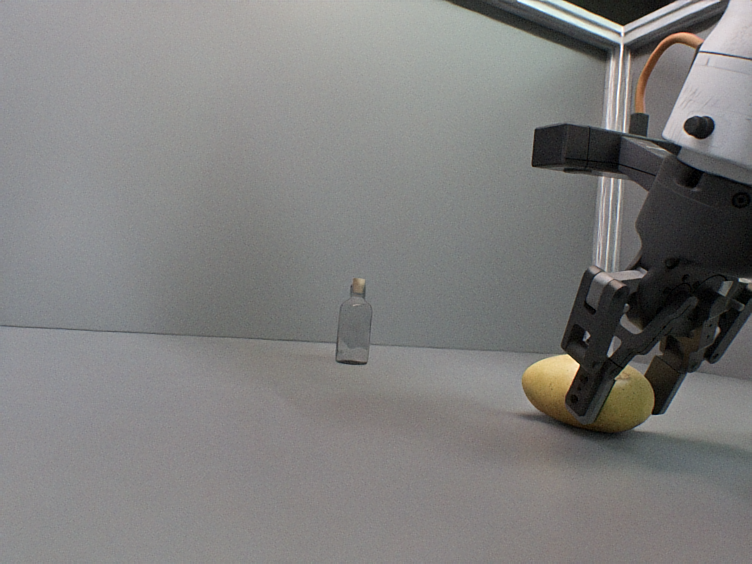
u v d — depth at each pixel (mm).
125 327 791
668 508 232
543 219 1142
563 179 1167
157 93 810
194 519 179
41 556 147
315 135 919
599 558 177
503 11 1096
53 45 751
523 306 1118
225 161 854
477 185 1067
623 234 1184
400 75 991
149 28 805
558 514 214
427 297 1017
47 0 748
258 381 465
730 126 269
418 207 1008
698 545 195
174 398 366
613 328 312
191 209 831
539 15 1117
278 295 891
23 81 736
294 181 903
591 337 316
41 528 164
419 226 1009
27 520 168
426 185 1016
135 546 158
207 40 842
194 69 833
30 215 739
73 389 365
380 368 632
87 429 273
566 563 172
